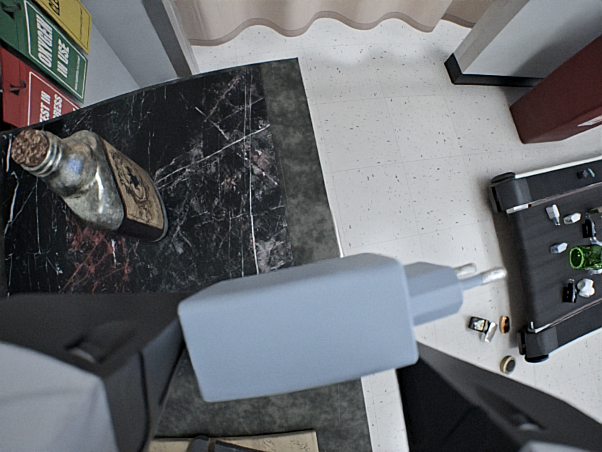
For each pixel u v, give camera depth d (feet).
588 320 3.657
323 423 1.059
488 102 4.573
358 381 1.087
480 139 4.467
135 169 0.914
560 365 4.132
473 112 4.519
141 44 2.566
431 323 4.081
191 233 1.104
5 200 1.059
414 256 4.173
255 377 0.237
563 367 4.132
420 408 0.242
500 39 3.306
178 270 1.086
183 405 1.032
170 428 1.014
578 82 3.125
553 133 3.973
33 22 1.359
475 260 4.228
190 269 1.089
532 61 3.862
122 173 0.768
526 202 3.766
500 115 4.563
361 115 4.361
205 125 1.154
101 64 2.272
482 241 4.269
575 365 4.150
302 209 1.147
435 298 0.259
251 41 4.406
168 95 1.160
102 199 0.649
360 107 4.376
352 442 1.055
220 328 0.239
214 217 1.116
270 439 1.004
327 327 0.239
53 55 1.474
